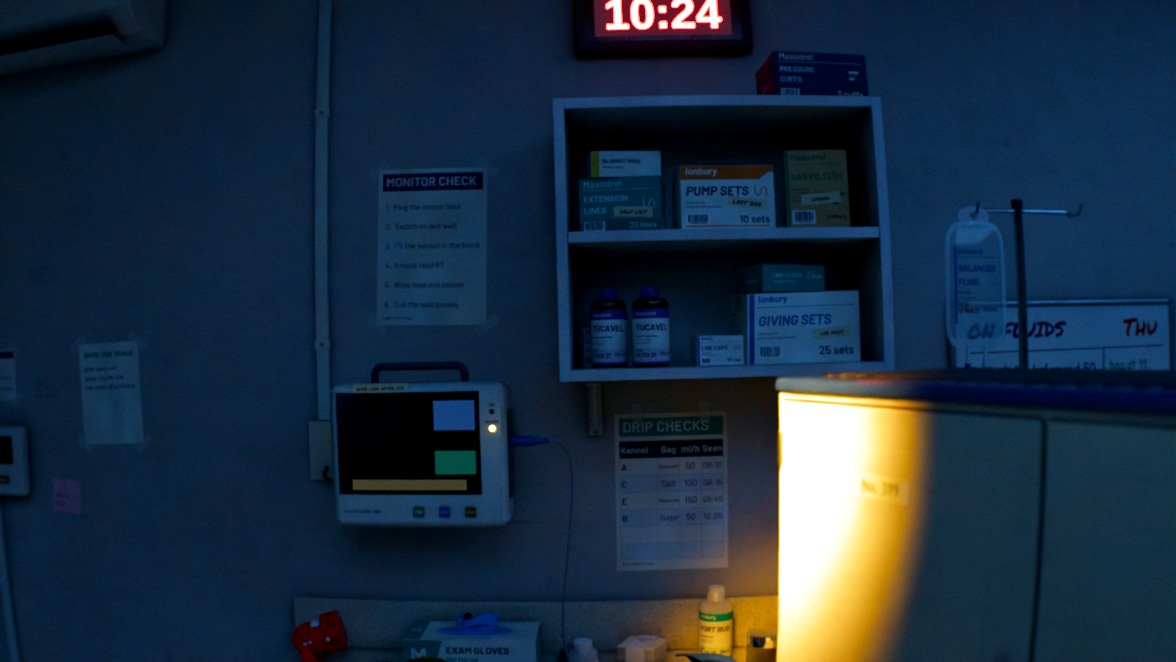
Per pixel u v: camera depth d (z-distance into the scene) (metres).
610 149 1.831
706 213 1.622
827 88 1.622
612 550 1.849
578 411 1.853
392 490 1.680
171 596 1.902
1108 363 1.781
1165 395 0.515
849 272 1.798
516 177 1.861
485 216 1.863
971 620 0.685
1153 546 0.516
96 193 1.914
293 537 1.885
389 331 1.875
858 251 1.721
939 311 1.813
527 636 1.728
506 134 1.863
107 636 1.911
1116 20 1.787
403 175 1.873
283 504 1.887
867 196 1.636
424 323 1.870
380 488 1.680
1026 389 0.639
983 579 0.675
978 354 1.799
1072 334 1.787
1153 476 0.521
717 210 1.622
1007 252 1.804
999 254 1.515
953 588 0.708
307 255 1.885
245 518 1.891
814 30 1.828
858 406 0.842
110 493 1.910
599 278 1.832
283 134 1.889
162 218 1.904
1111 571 0.550
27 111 1.927
